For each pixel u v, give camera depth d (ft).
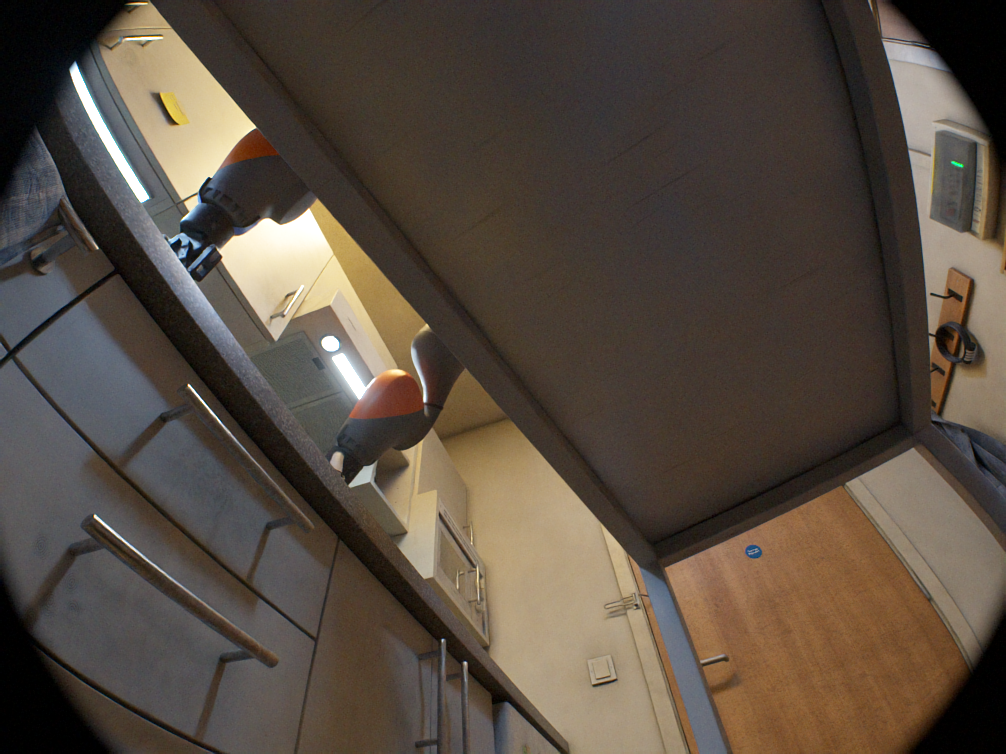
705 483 2.102
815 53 1.130
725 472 2.072
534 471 7.366
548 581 5.830
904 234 1.358
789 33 1.100
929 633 3.905
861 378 1.824
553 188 1.307
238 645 1.124
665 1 1.052
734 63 1.144
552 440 1.731
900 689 3.655
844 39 1.062
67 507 0.916
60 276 1.045
